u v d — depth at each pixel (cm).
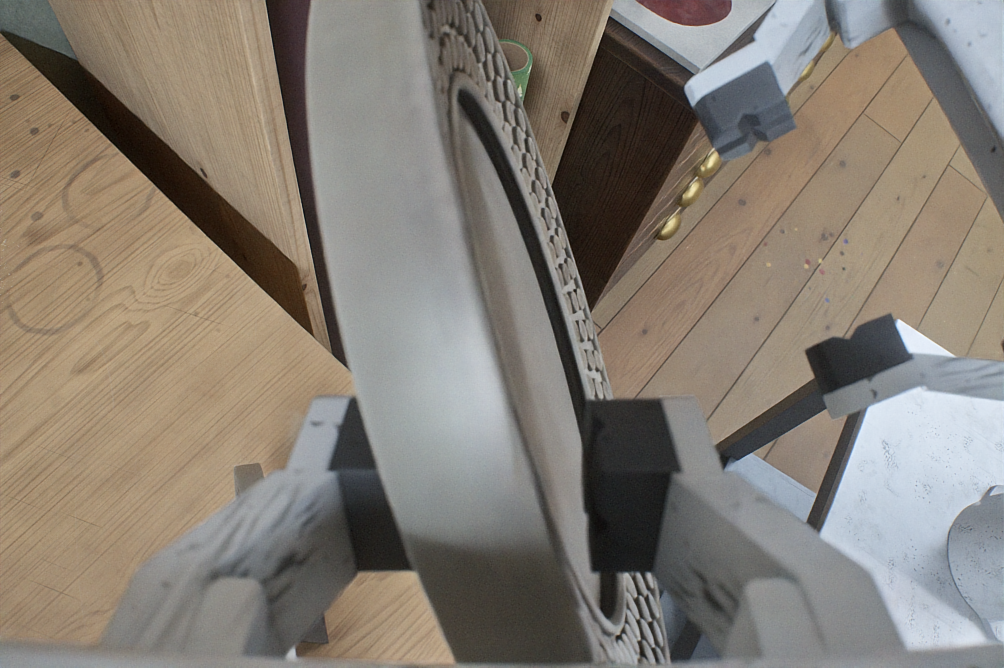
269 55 47.8
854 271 185.6
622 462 8.2
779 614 6.2
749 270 179.9
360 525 8.5
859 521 75.4
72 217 60.3
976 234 199.7
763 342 171.7
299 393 57.2
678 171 118.2
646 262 175.8
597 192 126.0
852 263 186.6
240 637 5.9
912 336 86.9
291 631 7.9
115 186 62.3
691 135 102.2
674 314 170.9
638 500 8.3
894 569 73.7
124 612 6.0
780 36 13.4
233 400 56.1
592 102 110.9
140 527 50.8
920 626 71.4
